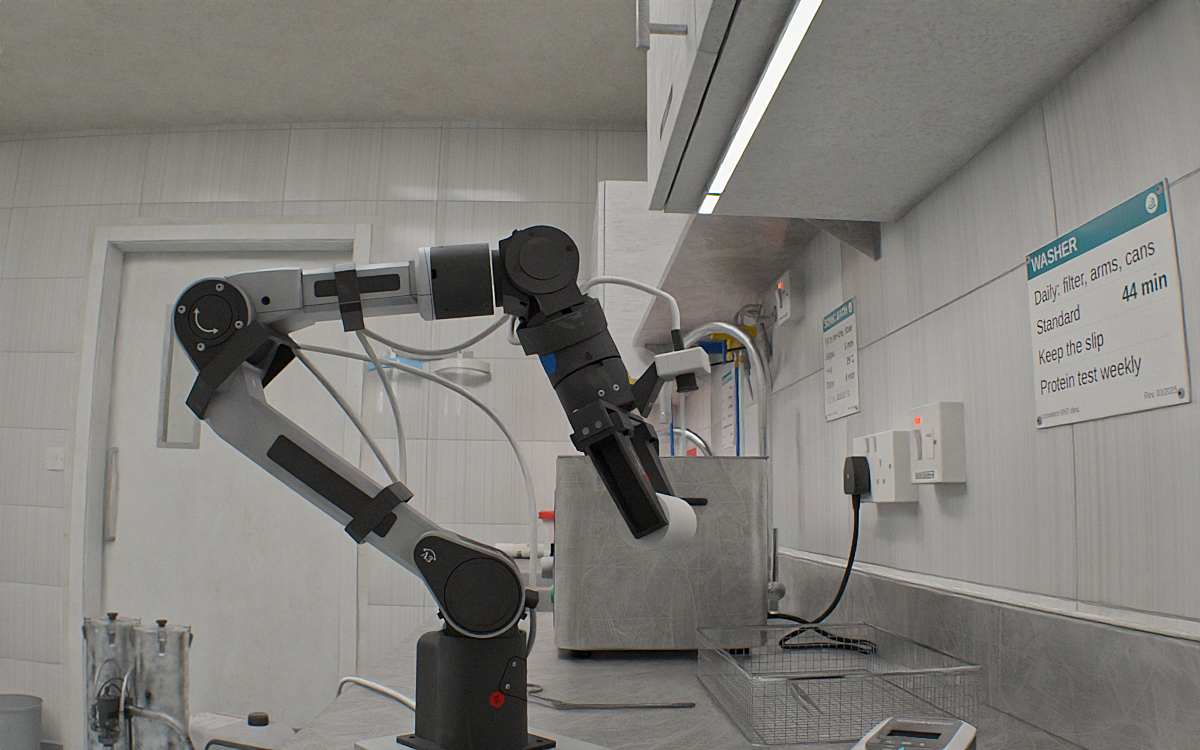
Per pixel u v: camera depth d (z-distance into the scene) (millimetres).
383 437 3156
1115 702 577
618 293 2581
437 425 3173
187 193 3253
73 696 2935
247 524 3221
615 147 3362
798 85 731
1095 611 637
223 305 626
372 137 3321
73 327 3153
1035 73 682
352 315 670
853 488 1093
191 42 2649
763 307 1832
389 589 3078
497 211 3301
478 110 3249
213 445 3258
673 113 829
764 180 961
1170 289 554
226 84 2962
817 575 1364
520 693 638
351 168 3298
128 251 3325
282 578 3199
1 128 3182
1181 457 543
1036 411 741
